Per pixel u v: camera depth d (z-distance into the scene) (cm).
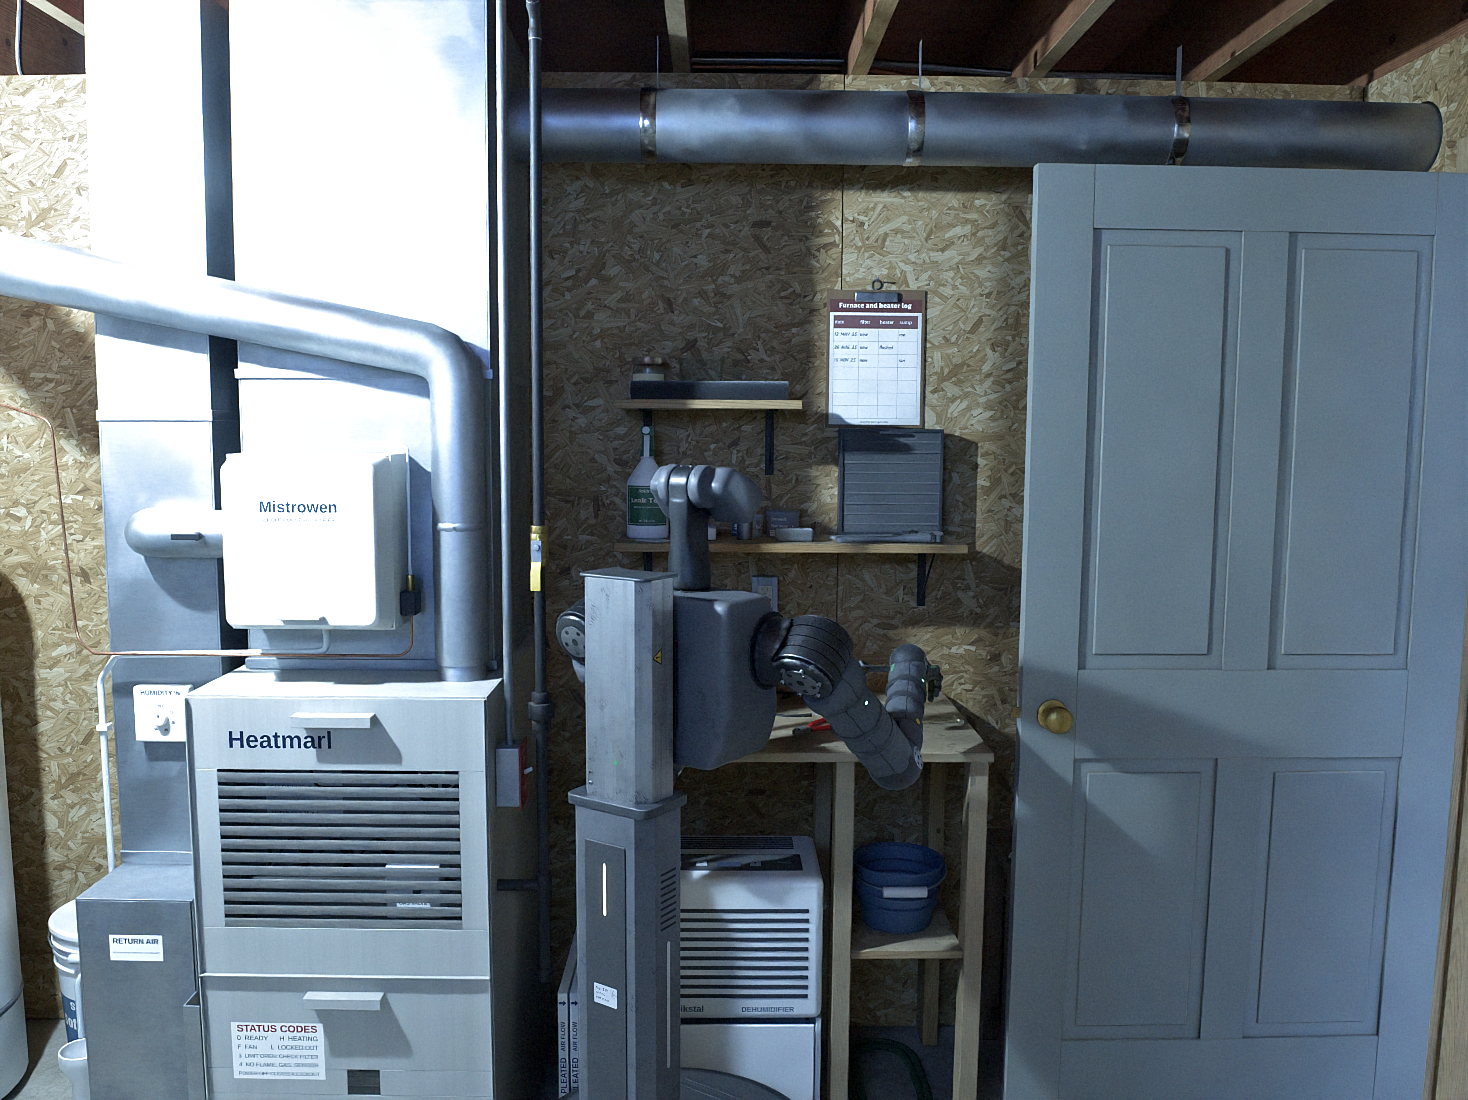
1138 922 239.6
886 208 273.6
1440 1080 247.0
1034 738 234.9
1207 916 239.8
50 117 269.2
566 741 286.4
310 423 224.0
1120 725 234.9
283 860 210.3
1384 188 224.0
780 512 271.1
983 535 282.0
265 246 220.3
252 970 212.3
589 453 278.9
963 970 239.4
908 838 289.9
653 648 177.9
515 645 250.0
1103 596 232.3
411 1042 214.1
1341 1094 244.1
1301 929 240.2
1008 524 281.8
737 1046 238.5
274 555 209.0
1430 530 231.3
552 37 316.5
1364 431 229.3
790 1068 239.1
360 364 222.9
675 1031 186.9
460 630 217.7
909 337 276.3
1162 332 226.8
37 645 282.5
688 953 236.7
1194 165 247.2
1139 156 244.8
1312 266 225.8
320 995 211.3
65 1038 284.0
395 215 220.0
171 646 228.3
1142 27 303.6
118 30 215.7
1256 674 234.1
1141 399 228.2
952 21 301.7
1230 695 234.5
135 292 209.8
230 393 232.4
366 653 228.9
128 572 226.7
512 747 215.7
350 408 223.8
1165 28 291.8
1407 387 228.5
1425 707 235.1
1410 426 229.7
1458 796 241.3
